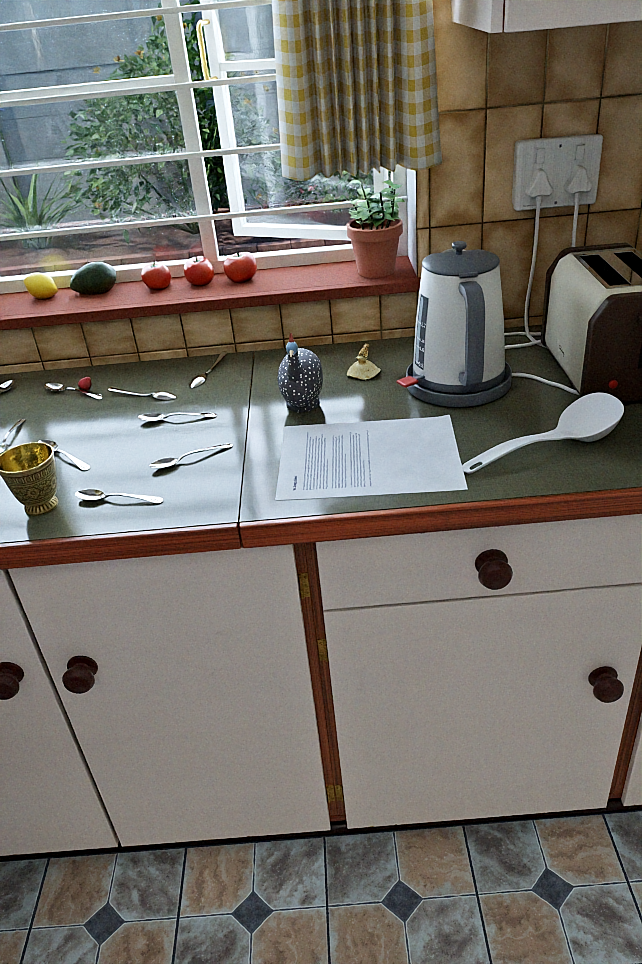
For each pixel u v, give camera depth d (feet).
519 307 5.043
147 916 5.004
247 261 5.008
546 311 4.621
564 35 4.170
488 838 5.253
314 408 4.391
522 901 4.885
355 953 4.711
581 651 4.201
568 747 4.672
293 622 4.002
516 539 3.742
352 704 4.380
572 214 4.720
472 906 4.886
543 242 4.806
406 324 5.082
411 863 5.153
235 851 5.328
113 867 5.303
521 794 4.928
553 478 3.626
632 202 4.686
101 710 4.334
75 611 3.906
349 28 3.938
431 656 4.181
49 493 3.684
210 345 5.123
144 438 4.273
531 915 4.810
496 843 5.219
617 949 4.604
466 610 3.997
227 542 3.565
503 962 4.598
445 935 4.754
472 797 4.927
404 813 5.000
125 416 4.510
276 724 4.455
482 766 4.748
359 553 3.756
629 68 4.271
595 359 3.959
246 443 4.134
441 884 5.019
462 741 4.603
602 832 5.220
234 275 5.026
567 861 5.075
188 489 3.808
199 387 4.748
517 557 3.806
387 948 4.720
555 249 4.834
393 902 4.949
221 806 4.887
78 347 5.091
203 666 4.163
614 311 3.814
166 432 4.309
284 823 5.016
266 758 4.628
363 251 4.858
